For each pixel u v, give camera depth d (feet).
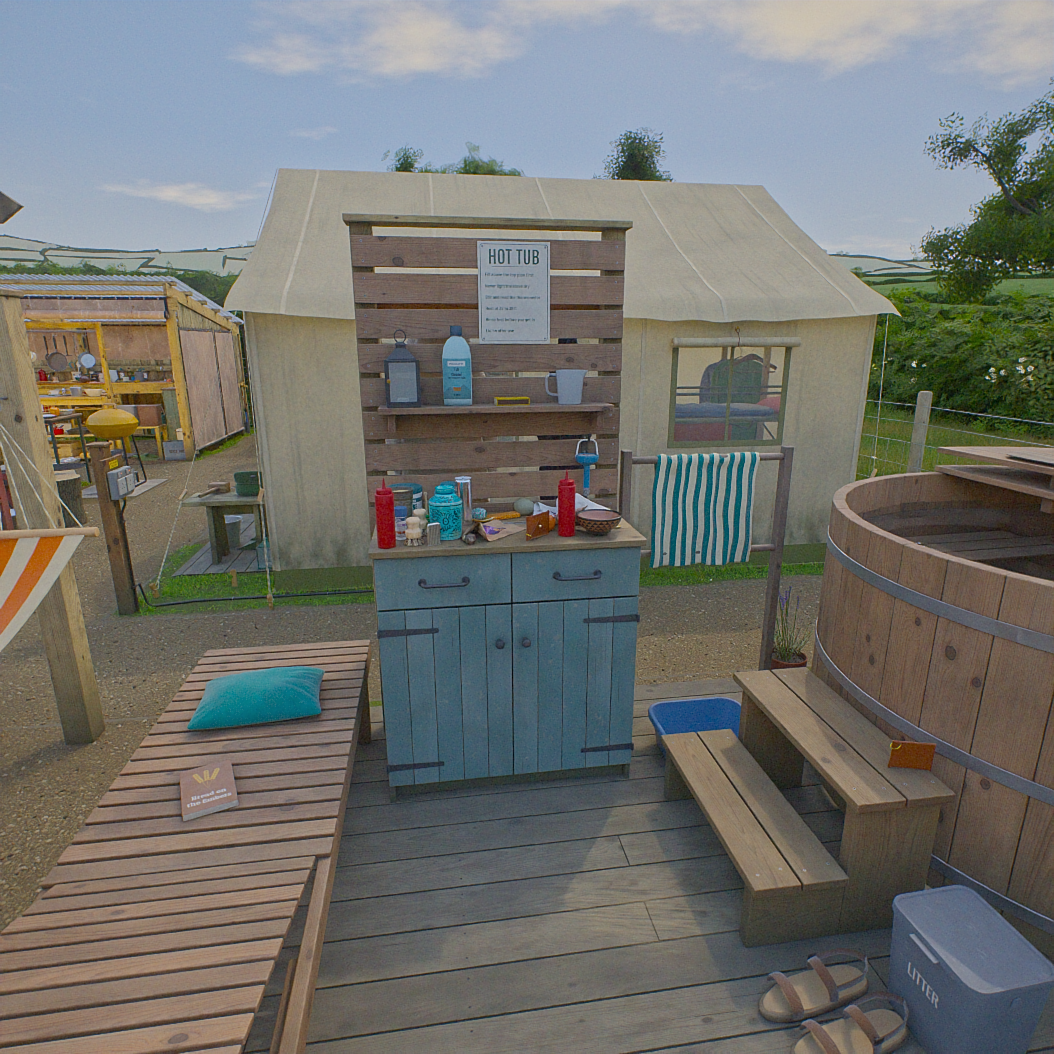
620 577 6.813
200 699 7.281
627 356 13.064
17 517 7.455
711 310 12.977
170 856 5.019
